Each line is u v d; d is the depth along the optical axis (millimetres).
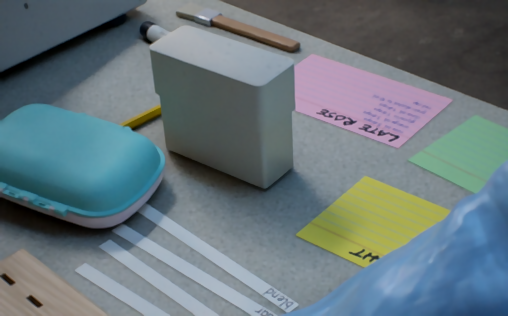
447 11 2492
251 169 642
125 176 616
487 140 681
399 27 2435
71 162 620
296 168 666
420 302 423
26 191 621
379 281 444
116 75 782
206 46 639
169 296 569
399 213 620
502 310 413
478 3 2519
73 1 798
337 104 729
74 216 611
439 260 429
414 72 2254
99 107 743
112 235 618
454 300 417
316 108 726
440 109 716
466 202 443
